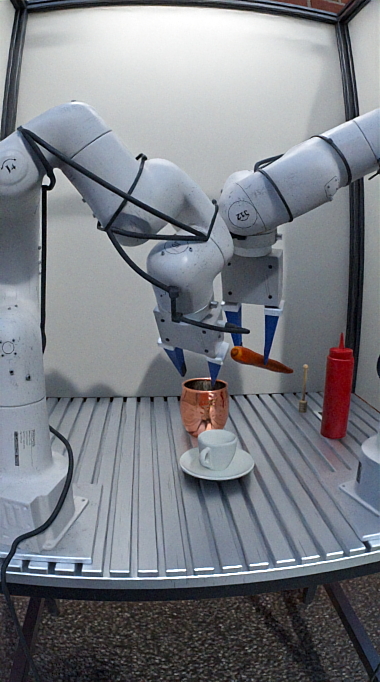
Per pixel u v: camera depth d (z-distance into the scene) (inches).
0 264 22.42
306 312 42.57
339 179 20.09
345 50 35.41
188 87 36.94
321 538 20.52
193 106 37.44
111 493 25.93
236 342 29.01
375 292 38.69
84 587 18.62
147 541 20.90
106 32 34.92
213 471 27.49
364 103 35.71
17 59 33.86
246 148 38.68
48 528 19.35
